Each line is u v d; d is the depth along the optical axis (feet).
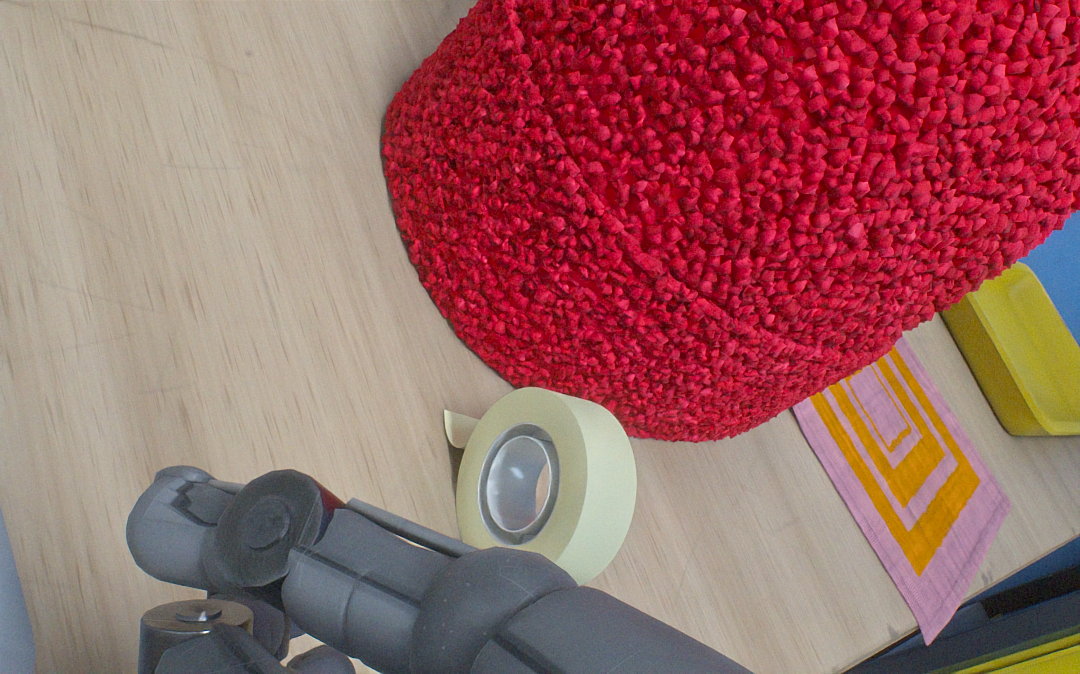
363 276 1.018
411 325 1.030
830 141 0.853
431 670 0.294
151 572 0.379
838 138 0.852
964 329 2.237
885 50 0.807
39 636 0.635
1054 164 0.940
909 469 1.710
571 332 1.017
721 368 1.080
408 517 0.895
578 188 0.936
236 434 0.815
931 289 1.070
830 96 0.834
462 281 1.037
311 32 1.173
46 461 0.696
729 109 0.867
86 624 0.659
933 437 1.863
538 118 0.946
